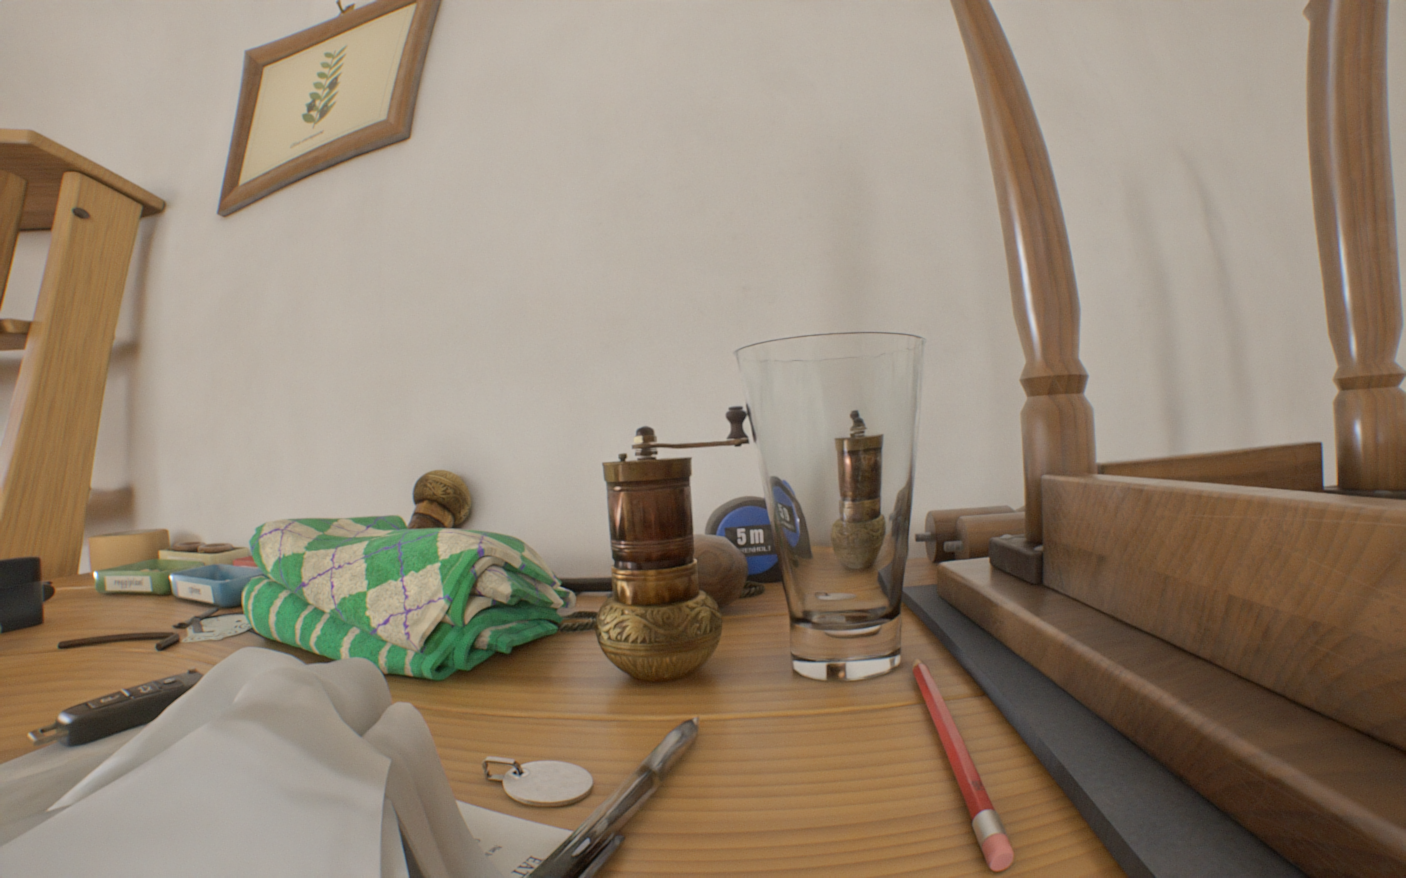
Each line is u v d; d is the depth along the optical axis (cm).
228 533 67.5
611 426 64.4
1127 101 60.9
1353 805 8.4
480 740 23.8
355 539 37.8
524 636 36.4
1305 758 9.6
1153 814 12.1
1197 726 12.7
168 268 68.4
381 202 65.8
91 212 59.7
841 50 62.9
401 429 65.7
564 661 34.9
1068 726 19.3
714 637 31.2
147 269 68.7
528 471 64.9
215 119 68.0
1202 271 60.7
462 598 31.5
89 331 59.2
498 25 65.1
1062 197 61.8
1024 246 33.4
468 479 65.3
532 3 64.8
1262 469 35.5
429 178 65.5
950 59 62.2
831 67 63.0
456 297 65.3
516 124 64.9
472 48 65.2
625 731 25.1
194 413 67.9
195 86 68.2
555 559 64.8
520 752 22.9
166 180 68.5
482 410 65.1
